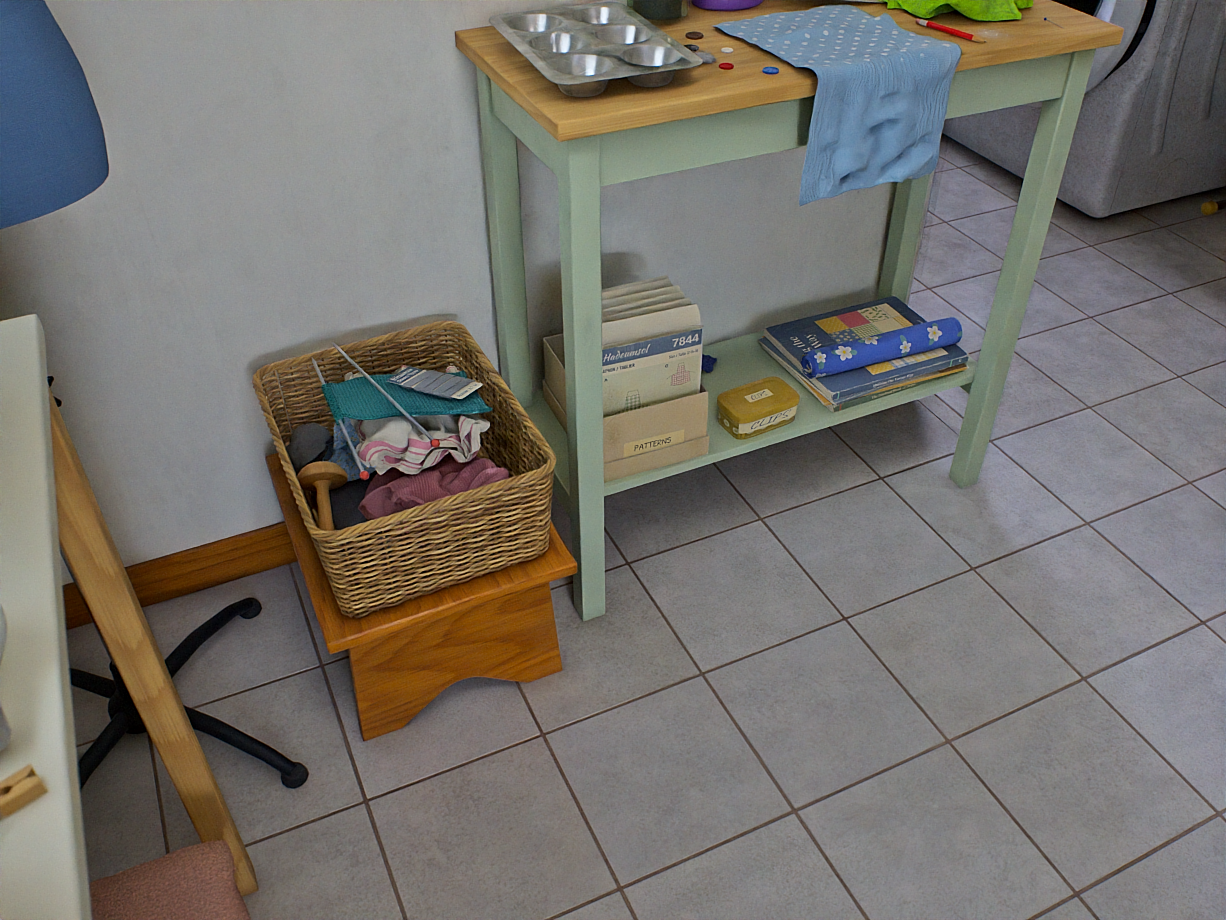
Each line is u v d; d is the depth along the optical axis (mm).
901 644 1580
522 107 1174
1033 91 1385
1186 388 2095
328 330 1509
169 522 1580
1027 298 1625
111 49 1178
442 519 1236
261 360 1491
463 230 1510
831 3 1425
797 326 1790
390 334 1496
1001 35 1323
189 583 1647
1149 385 2104
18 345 766
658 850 1319
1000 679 1527
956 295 2375
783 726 1466
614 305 1460
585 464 1422
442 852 1317
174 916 969
